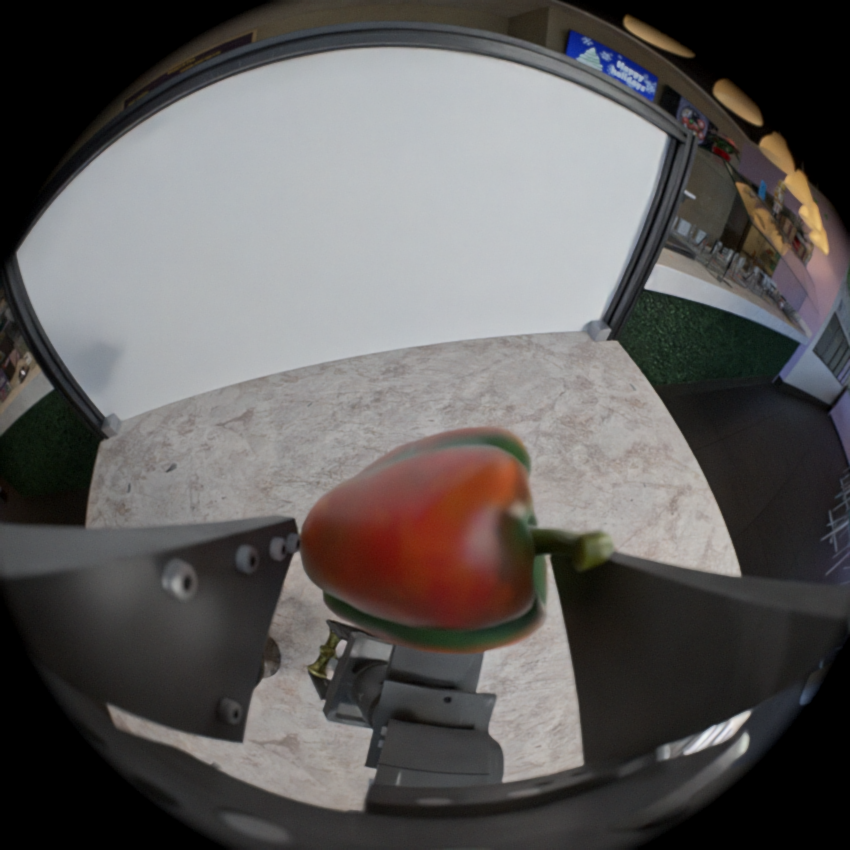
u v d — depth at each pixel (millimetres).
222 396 496
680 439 507
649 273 480
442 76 181
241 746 194
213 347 431
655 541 394
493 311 553
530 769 211
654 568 51
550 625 333
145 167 137
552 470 456
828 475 1343
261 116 171
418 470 83
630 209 385
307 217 320
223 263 324
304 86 155
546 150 292
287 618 319
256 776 165
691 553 379
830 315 795
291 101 169
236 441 449
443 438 102
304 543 91
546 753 225
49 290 142
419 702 135
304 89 159
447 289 489
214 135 163
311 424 475
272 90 143
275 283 387
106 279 226
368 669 224
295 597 336
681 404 1556
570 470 457
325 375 531
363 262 407
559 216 398
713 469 1308
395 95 200
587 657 60
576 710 261
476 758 85
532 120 247
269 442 453
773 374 1806
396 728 102
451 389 528
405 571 68
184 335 386
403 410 499
